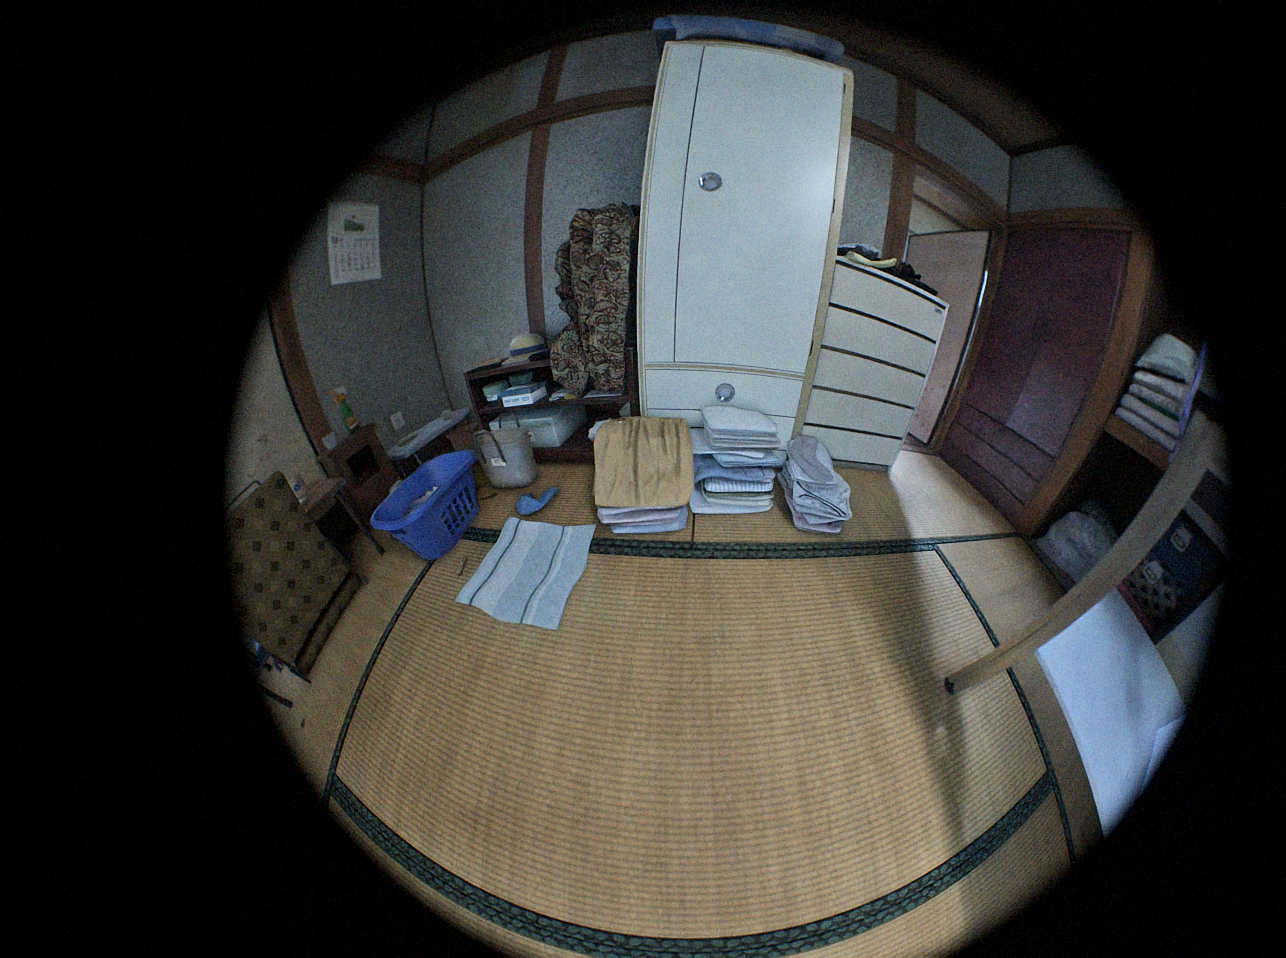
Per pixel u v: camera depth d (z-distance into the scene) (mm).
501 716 285
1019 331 727
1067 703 130
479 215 452
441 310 702
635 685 406
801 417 948
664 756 309
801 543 753
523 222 570
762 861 166
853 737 339
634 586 587
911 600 598
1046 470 730
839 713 381
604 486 657
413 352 674
